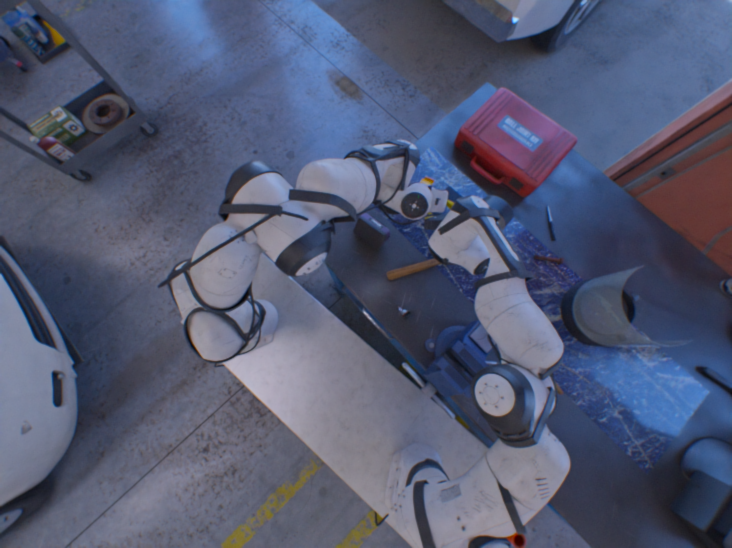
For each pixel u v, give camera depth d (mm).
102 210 2100
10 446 1172
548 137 1017
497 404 463
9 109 2312
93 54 2435
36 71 2399
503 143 1012
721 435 876
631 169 1275
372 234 964
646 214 1045
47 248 2035
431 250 740
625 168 1312
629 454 866
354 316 1913
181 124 2265
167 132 2249
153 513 1658
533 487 452
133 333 1895
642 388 908
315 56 2411
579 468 859
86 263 2008
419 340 948
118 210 2099
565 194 1065
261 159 2188
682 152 1025
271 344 973
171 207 2102
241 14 2525
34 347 1377
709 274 993
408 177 742
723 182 1084
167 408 1789
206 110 2294
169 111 2294
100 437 1752
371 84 2342
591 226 1036
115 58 2423
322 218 487
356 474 883
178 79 2366
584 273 996
